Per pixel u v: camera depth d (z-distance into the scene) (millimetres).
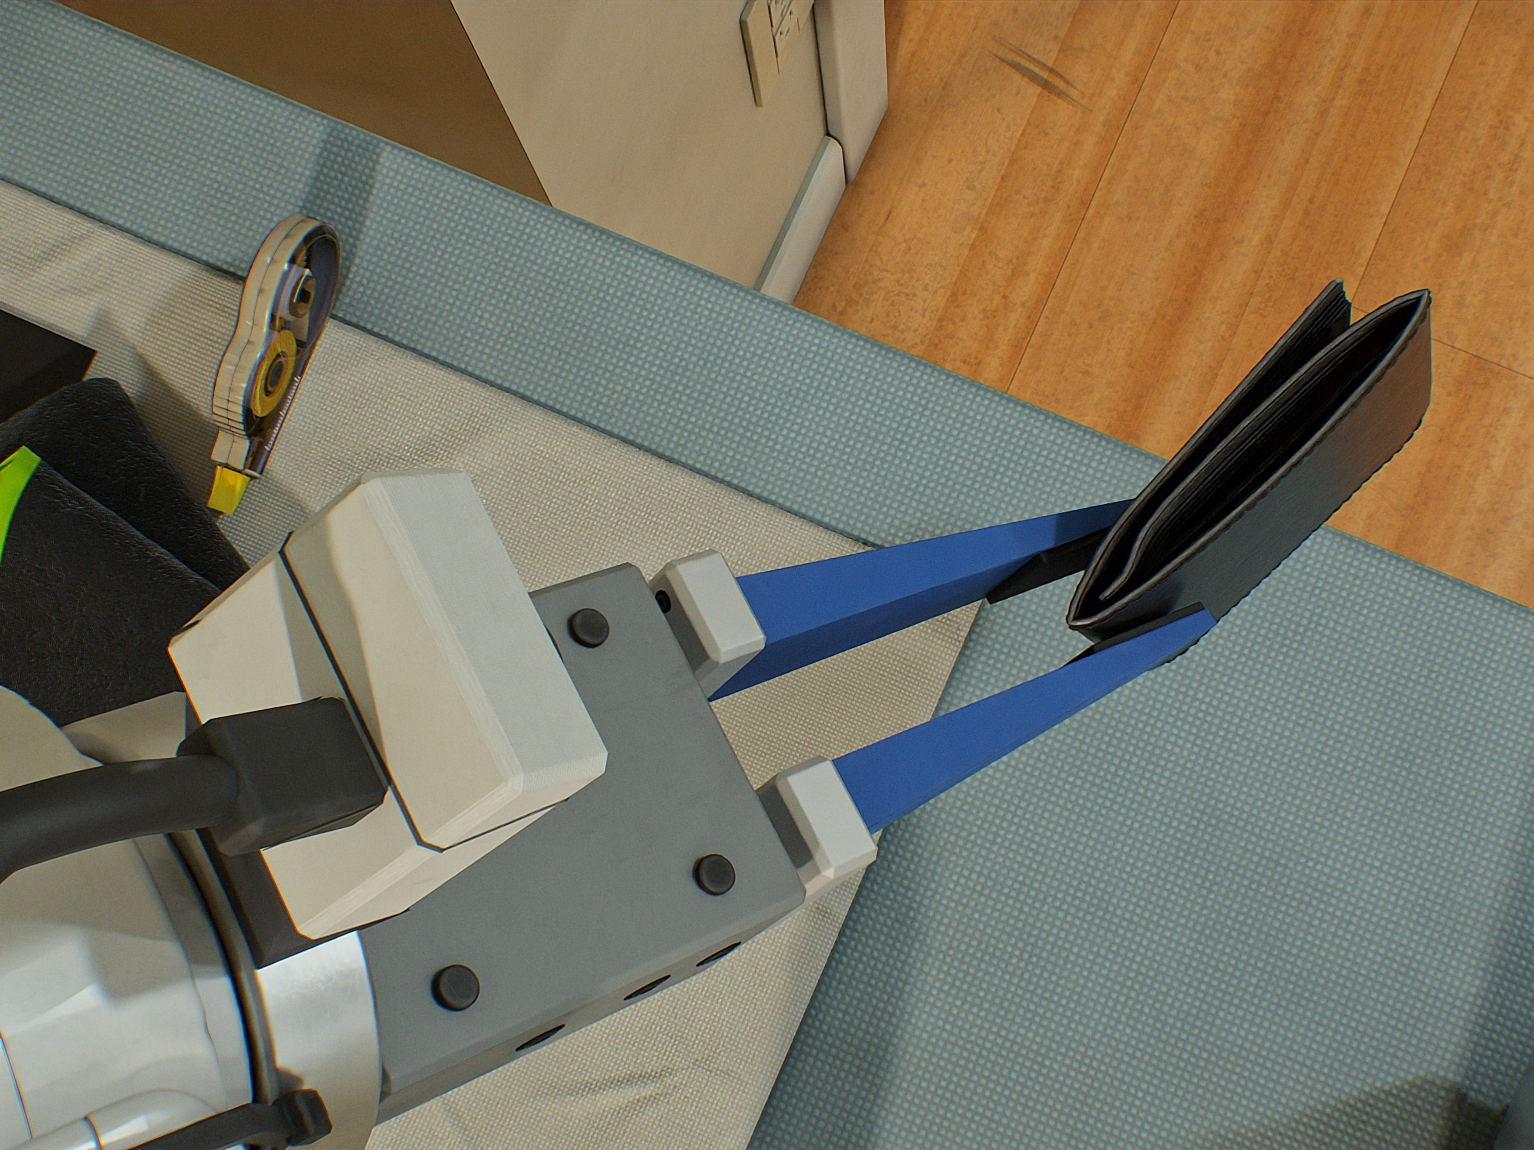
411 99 860
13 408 581
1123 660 393
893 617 384
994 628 562
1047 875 550
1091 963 546
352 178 593
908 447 572
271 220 592
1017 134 1501
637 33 939
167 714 283
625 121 976
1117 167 1494
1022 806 553
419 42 784
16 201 594
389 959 287
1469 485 1442
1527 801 548
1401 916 544
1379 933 544
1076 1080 541
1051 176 1495
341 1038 270
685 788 323
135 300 587
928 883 551
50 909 242
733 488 572
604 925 306
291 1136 259
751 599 353
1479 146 1484
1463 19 1501
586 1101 542
